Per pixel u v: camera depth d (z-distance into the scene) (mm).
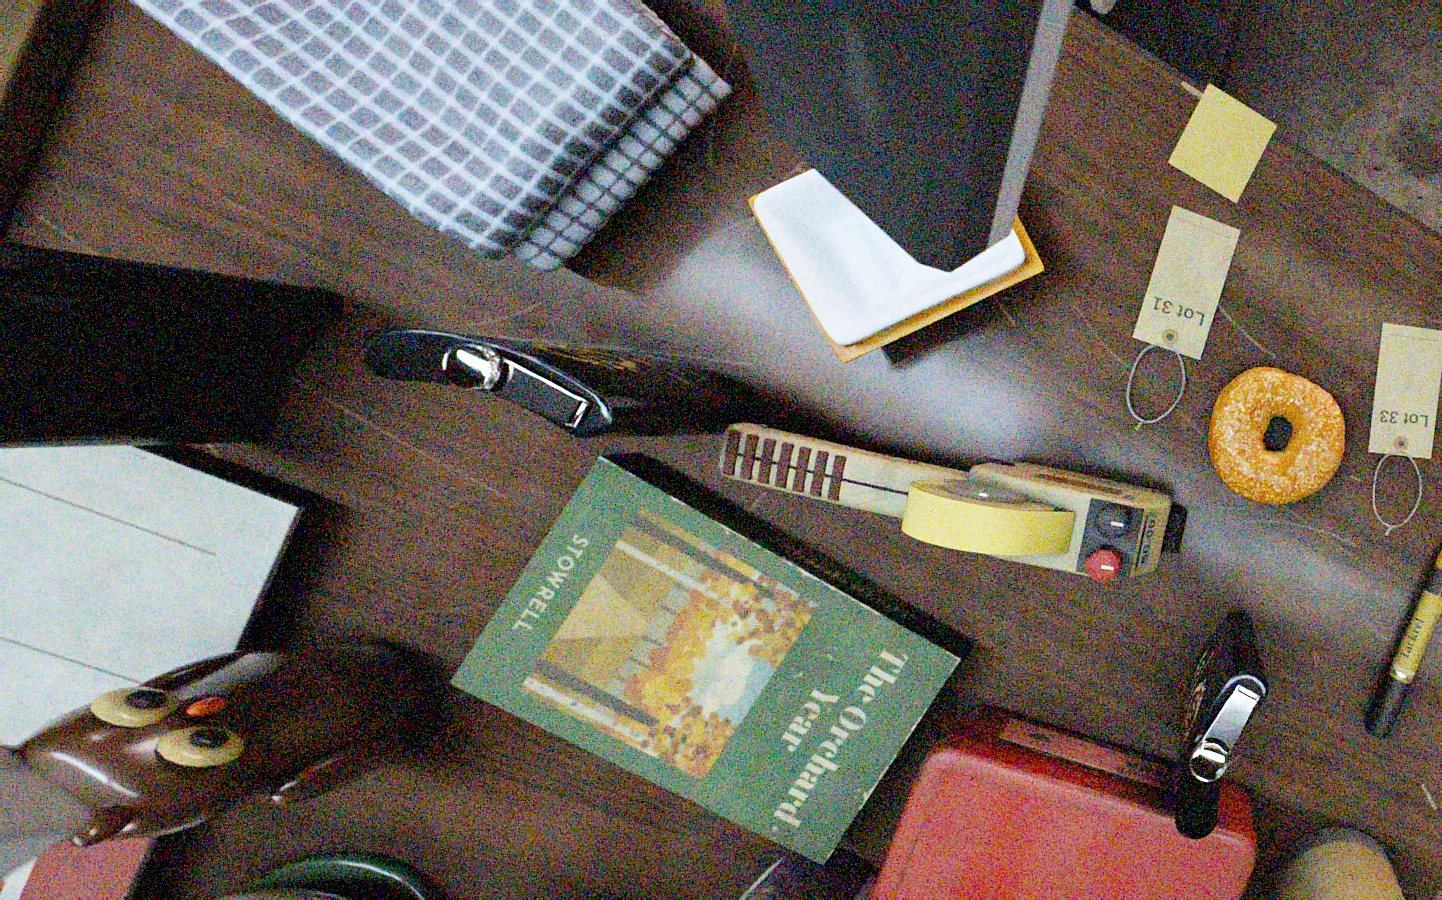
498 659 412
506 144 356
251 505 393
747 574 426
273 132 396
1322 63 1181
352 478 418
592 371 340
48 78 374
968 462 466
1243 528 497
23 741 310
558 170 368
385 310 412
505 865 451
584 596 415
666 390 372
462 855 447
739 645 430
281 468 412
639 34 363
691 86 399
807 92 58
